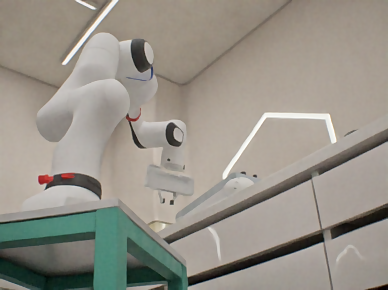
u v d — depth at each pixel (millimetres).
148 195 4638
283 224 914
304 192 895
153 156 4805
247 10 4557
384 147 774
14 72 5160
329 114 3632
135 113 1532
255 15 4625
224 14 4594
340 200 818
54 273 981
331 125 3580
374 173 775
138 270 956
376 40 3440
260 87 4452
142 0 4359
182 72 5405
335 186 837
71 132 920
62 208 662
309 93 3886
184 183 1637
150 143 1576
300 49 4141
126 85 1397
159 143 1562
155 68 5308
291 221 899
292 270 857
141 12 4502
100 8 4410
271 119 4185
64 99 983
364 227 806
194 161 4983
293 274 852
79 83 1055
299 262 850
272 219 943
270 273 900
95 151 927
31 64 5078
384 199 743
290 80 4131
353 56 3594
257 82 4513
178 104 5442
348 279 750
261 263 986
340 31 3789
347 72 3600
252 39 4796
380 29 3435
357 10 3692
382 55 3353
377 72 3350
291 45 4260
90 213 647
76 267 936
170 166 1610
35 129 5022
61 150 906
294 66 4141
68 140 913
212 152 4768
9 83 5045
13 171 4599
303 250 851
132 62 1234
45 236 647
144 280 941
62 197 770
